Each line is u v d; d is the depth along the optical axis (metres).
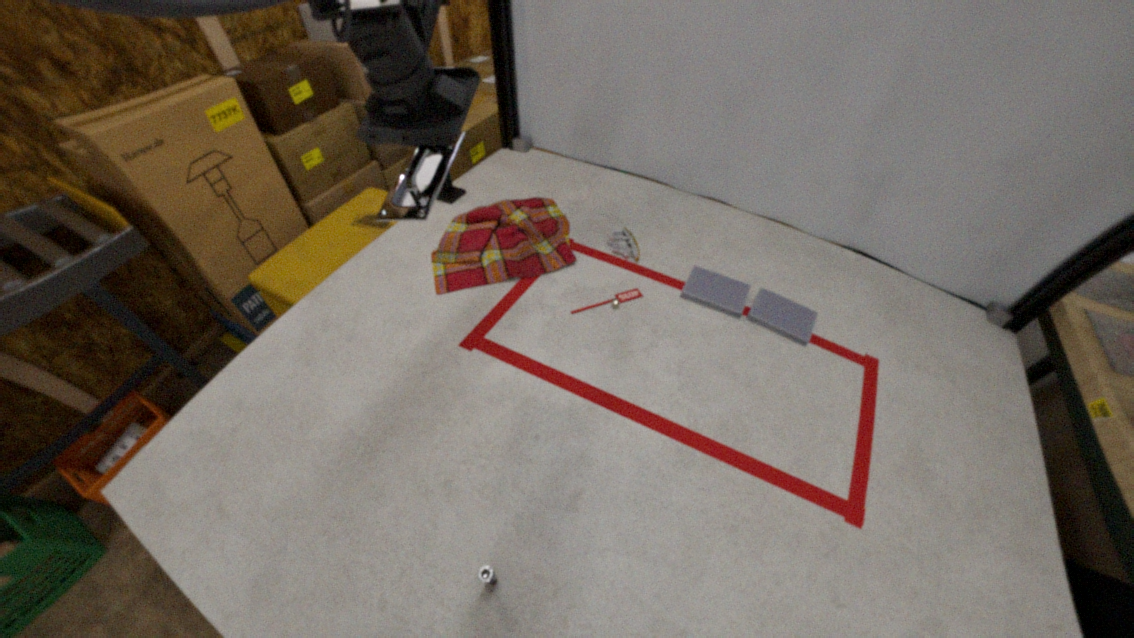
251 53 1.207
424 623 0.435
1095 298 0.676
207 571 0.446
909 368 0.666
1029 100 0.504
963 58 0.513
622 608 0.451
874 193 0.749
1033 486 0.533
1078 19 0.442
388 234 0.837
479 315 0.704
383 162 1.512
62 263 0.731
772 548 0.491
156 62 0.997
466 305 0.718
